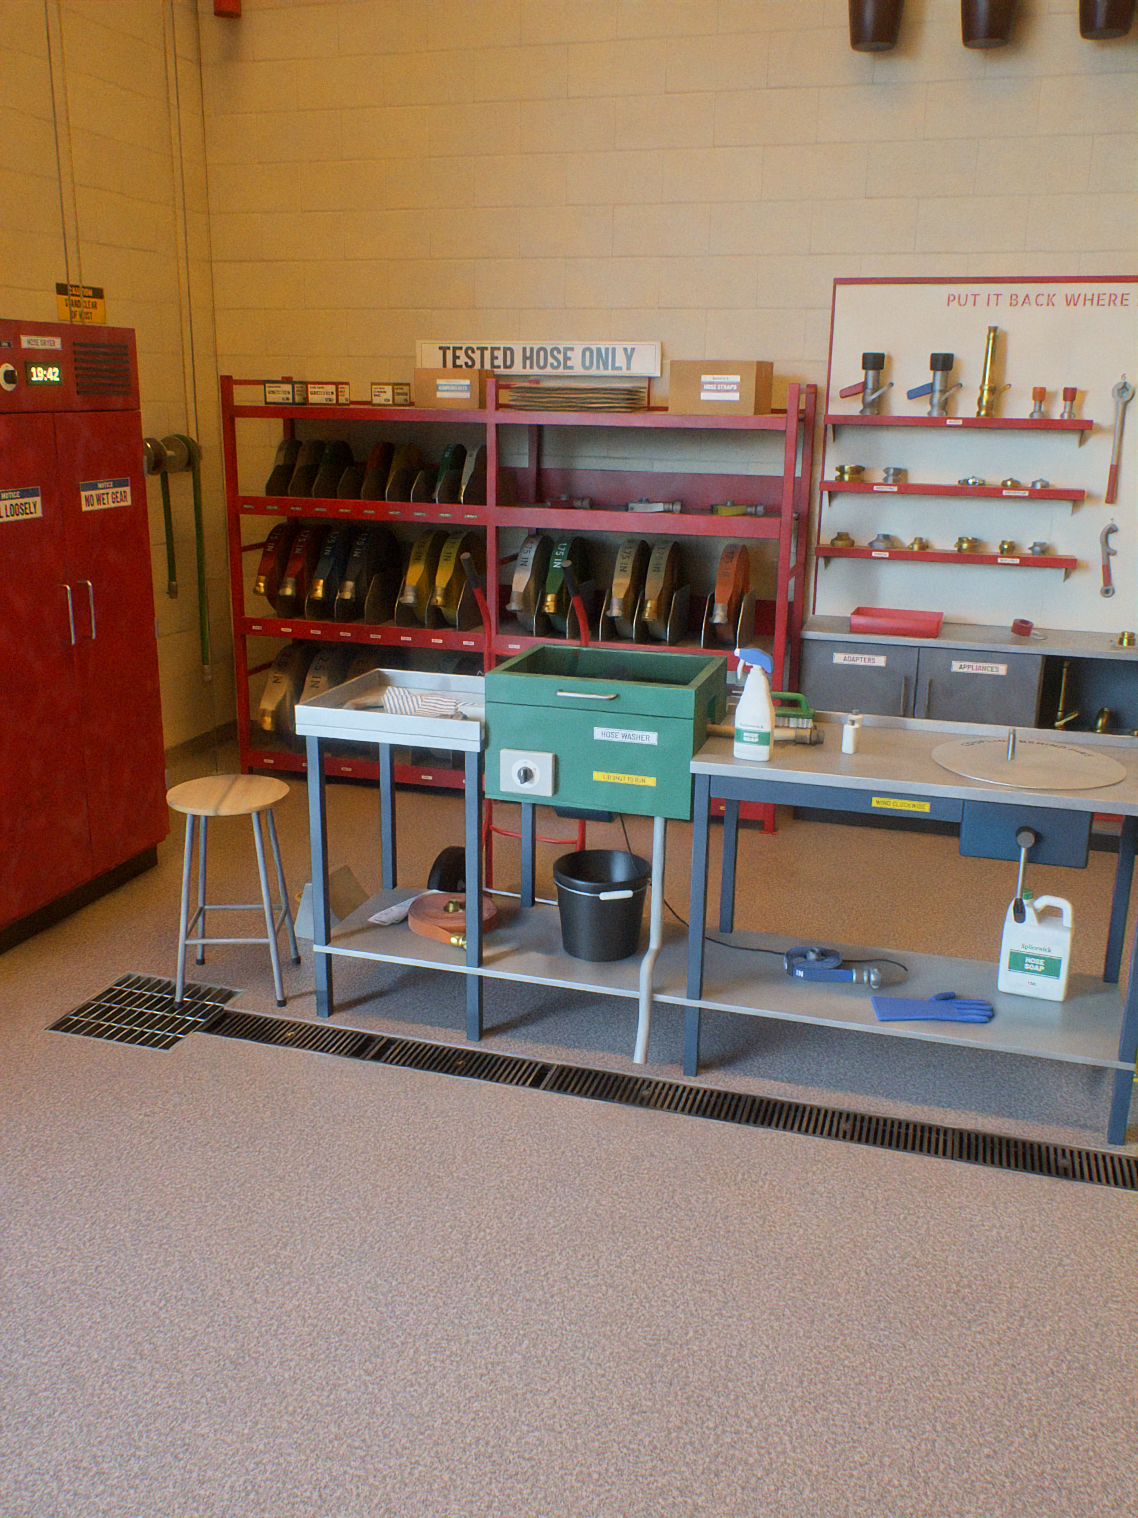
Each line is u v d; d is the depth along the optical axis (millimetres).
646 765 3266
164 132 5585
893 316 5209
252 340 6044
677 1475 2172
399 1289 2607
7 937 4111
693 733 3211
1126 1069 3088
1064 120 4890
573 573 3917
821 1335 2498
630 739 3260
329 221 5799
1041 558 5130
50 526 4036
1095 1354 2459
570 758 3320
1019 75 4896
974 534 5325
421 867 4877
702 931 3315
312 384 5539
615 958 3582
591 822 5407
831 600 5557
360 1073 3419
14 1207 2846
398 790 5792
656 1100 3334
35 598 4001
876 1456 2216
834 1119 3238
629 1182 2968
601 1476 2167
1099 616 5266
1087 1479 2176
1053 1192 2954
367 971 4010
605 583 5847
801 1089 3373
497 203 5568
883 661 5163
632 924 3575
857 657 5189
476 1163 3032
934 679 5124
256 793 3730
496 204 5570
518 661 3487
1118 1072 3097
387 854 4044
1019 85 4904
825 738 3423
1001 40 4731
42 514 3996
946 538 5360
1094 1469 2196
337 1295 2587
